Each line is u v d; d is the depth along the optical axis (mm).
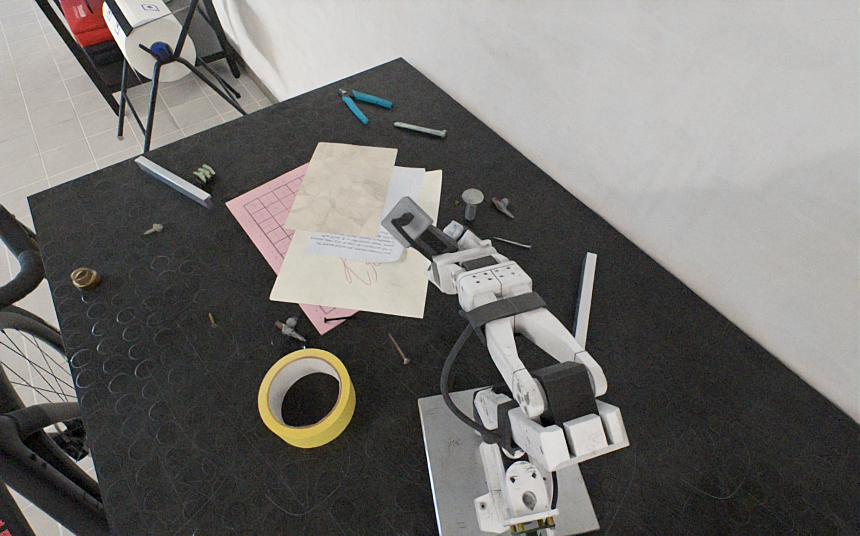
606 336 555
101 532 695
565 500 433
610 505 444
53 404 765
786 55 401
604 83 575
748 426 492
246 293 586
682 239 594
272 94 2217
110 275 600
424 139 777
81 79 2410
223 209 674
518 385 260
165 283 594
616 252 634
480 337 307
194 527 429
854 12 351
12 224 642
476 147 766
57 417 746
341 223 653
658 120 538
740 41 425
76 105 2272
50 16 1791
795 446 480
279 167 730
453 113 822
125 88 1974
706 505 445
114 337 546
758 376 527
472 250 402
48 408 737
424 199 690
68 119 2204
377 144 767
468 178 720
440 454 457
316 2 1215
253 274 604
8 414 673
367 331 555
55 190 693
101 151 2067
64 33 1854
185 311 569
